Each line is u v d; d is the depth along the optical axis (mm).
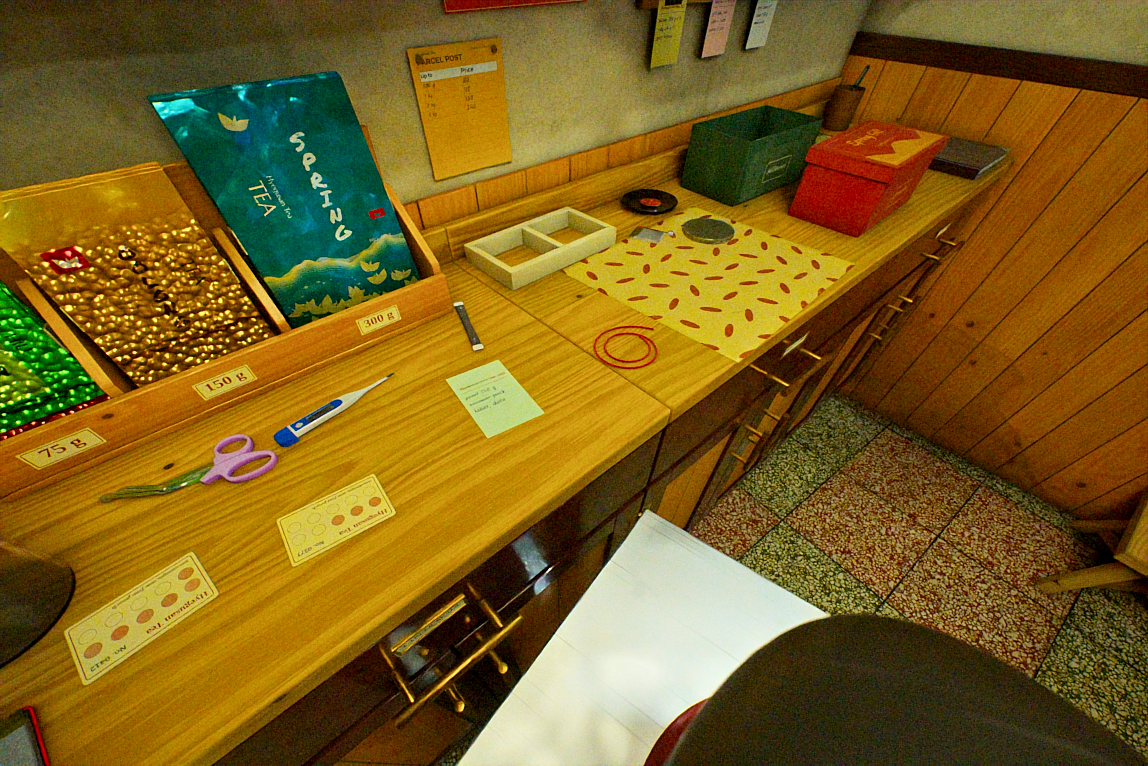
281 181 462
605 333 588
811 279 681
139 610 346
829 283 674
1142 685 1057
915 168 765
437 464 443
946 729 84
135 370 451
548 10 610
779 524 1336
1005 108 1024
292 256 496
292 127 450
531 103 675
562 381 525
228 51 436
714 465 914
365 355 554
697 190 894
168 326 453
